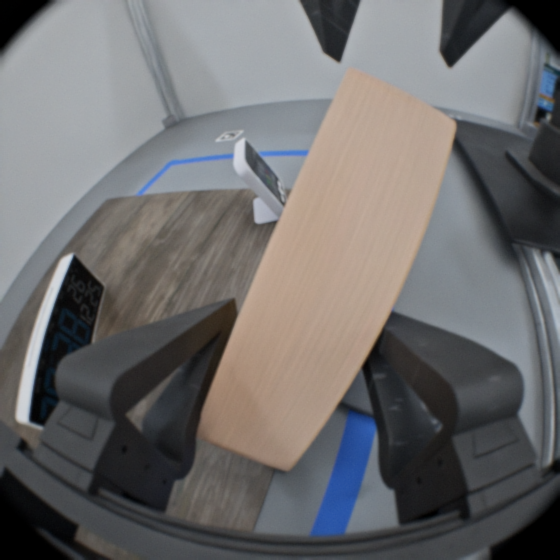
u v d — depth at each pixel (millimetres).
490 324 163
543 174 207
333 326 70
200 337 79
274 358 73
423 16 324
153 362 54
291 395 74
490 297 178
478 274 195
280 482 129
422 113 60
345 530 100
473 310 175
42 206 423
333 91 598
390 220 65
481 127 334
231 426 78
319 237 68
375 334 70
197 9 439
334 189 66
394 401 69
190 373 83
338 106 62
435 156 62
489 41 288
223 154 451
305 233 68
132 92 581
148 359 52
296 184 66
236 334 73
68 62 336
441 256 216
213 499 123
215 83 658
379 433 68
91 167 538
